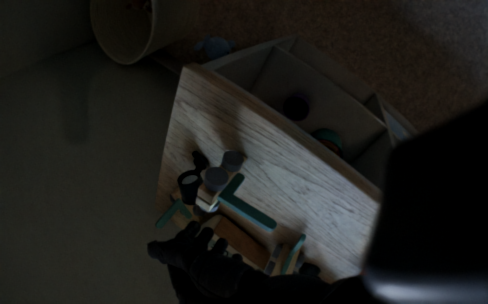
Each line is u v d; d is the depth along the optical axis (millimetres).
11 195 339
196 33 836
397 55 535
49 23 567
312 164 213
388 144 365
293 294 69
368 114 408
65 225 372
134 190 499
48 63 639
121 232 423
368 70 614
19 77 538
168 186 382
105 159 517
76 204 413
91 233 391
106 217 428
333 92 422
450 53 426
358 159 462
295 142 208
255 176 261
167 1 575
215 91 219
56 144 475
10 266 256
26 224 326
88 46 801
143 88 752
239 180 221
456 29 375
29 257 291
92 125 563
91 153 508
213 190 189
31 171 399
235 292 82
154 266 406
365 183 210
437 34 423
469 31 349
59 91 584
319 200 234
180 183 259
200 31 822
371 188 209
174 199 358
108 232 410
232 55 300
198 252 109
